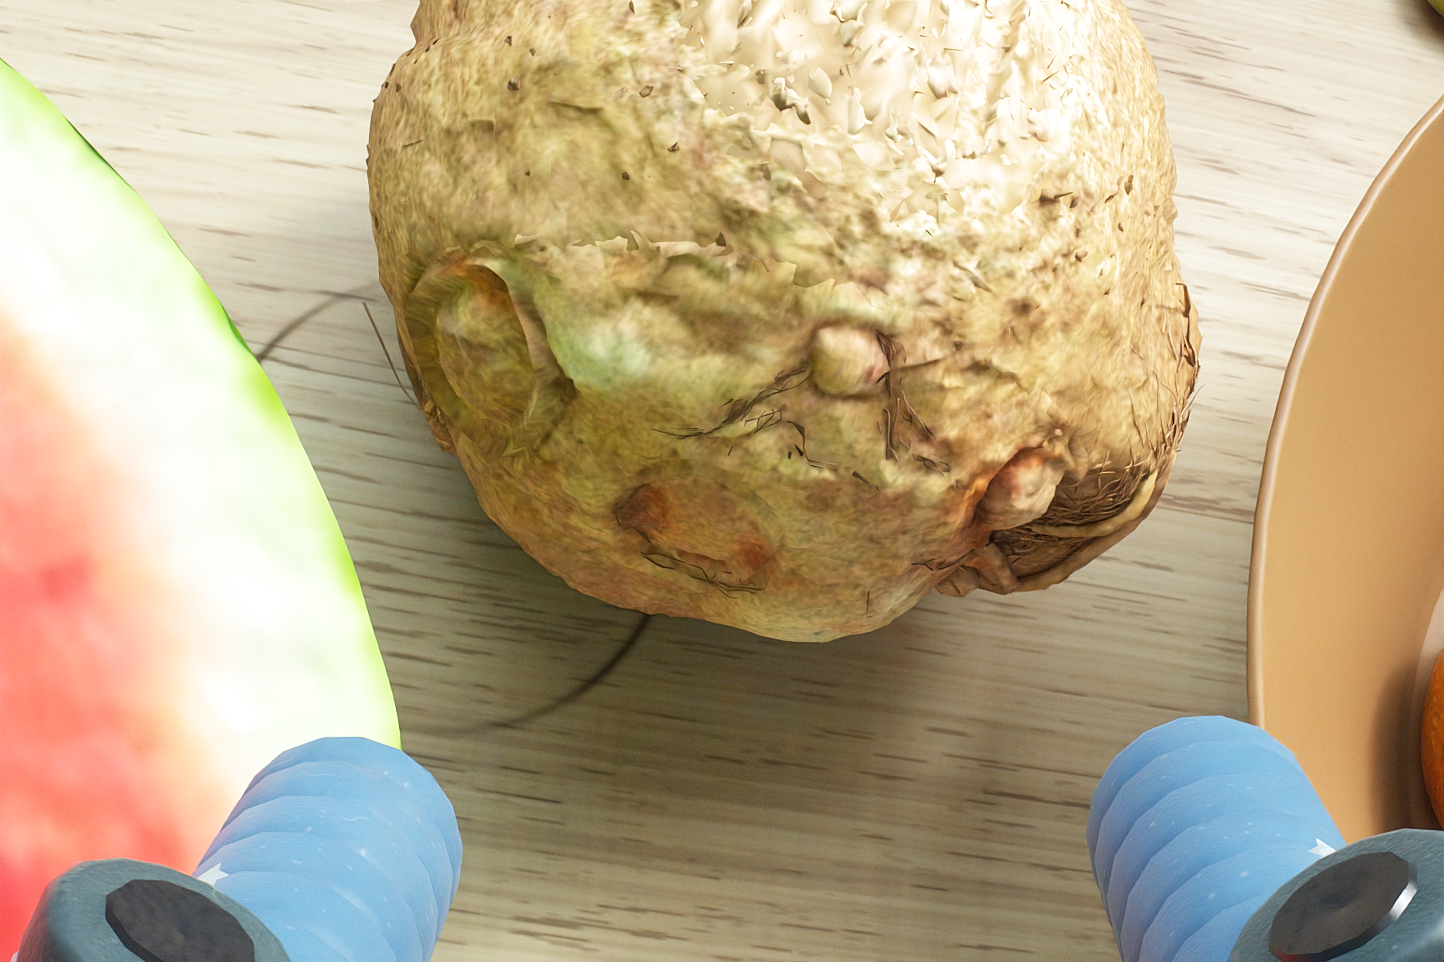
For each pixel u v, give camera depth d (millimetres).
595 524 325
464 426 331
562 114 309
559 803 377
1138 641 410
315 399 391
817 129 299
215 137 403
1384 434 384
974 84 306
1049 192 310
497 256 313
